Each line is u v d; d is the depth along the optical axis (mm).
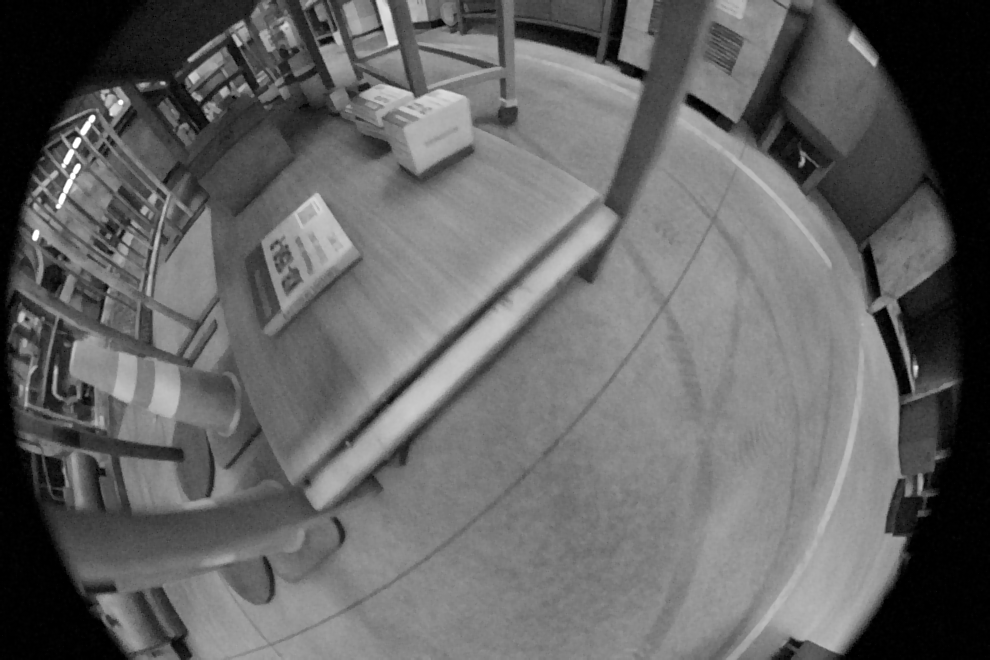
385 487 433
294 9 304
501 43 470
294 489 413
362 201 363
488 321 305
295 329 302
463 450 448
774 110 604
